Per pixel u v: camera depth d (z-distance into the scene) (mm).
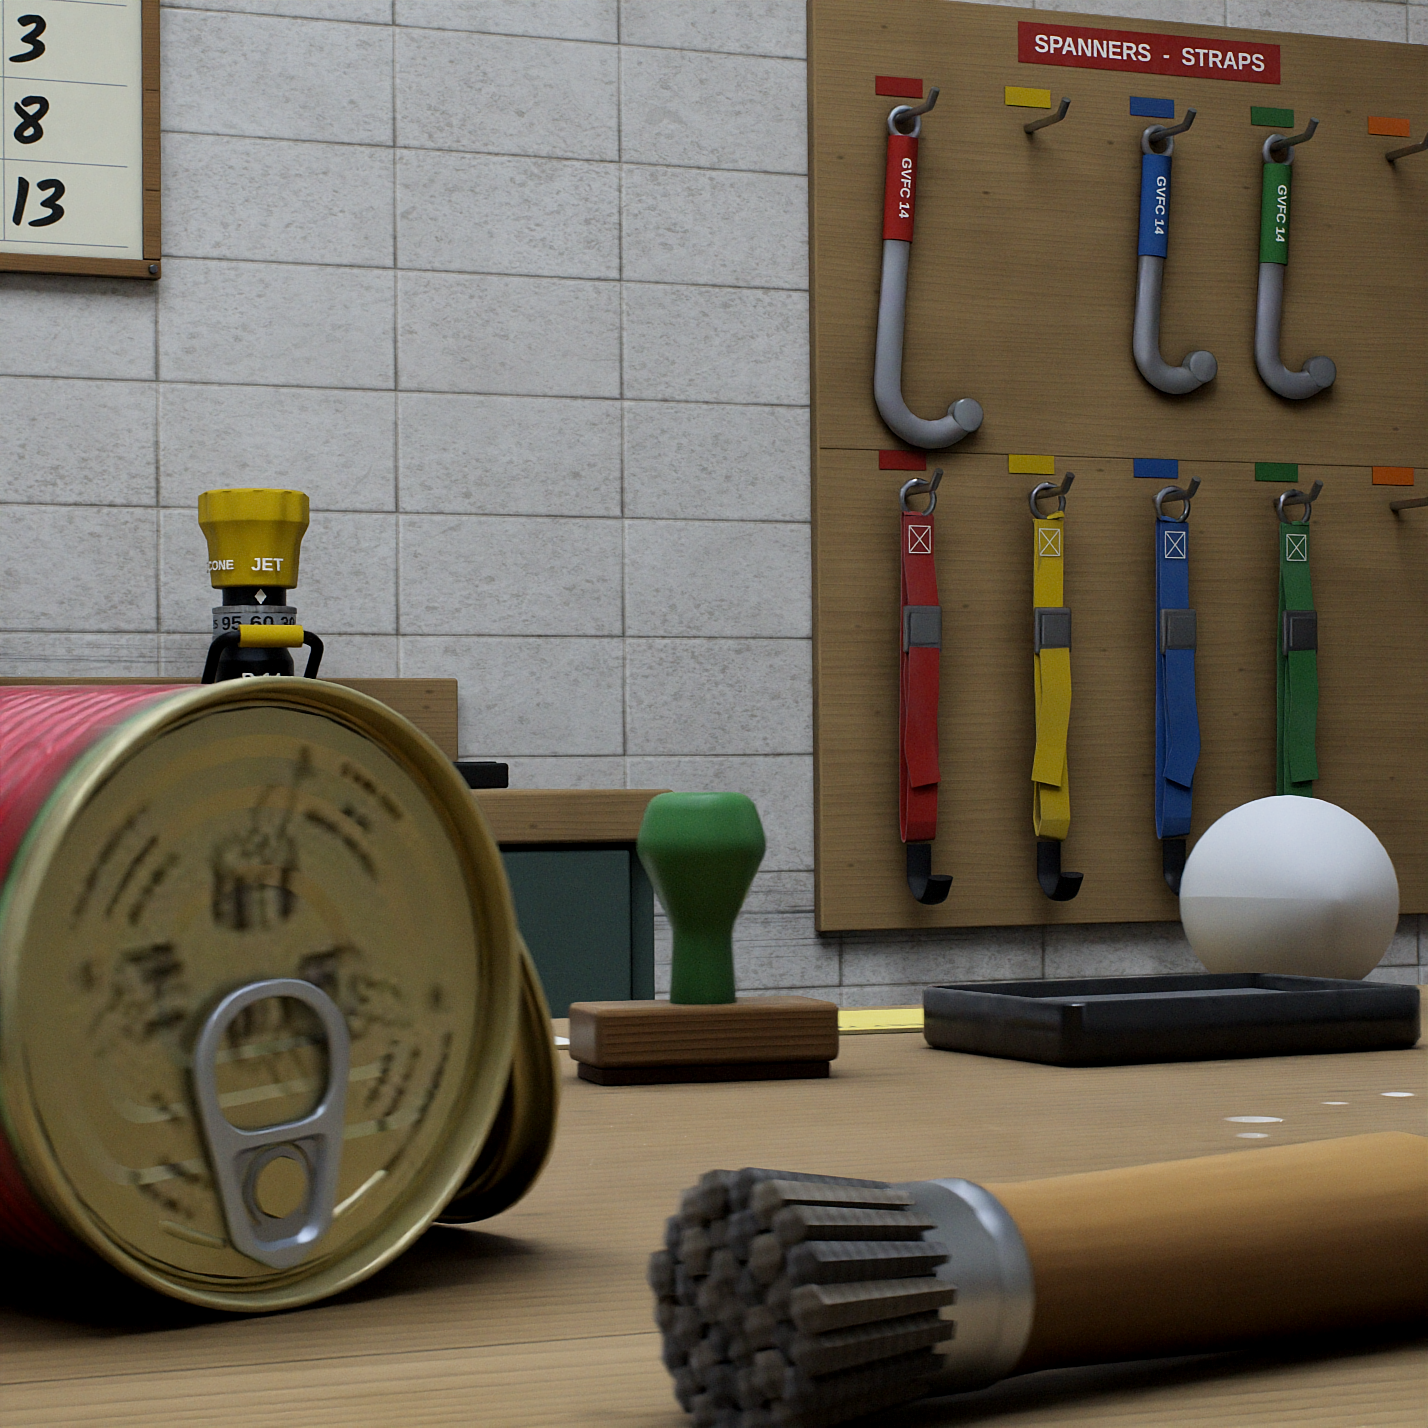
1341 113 3389
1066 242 3261
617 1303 455
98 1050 433
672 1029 773
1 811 436
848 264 3168
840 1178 370
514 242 3058
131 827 436
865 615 3168
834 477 3158
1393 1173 416
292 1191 453
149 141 2908
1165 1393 386
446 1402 384
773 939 3146
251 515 2773
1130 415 3286
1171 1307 388
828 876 3147
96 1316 447
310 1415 377
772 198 3160
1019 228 3241
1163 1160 615
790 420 3163
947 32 3214
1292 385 3340
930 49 3207
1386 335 3405
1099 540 3269
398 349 3013
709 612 3127
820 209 3158
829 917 3147
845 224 3168
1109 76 3284
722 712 3130
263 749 451
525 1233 525
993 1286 369
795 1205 355
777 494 3157
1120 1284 383
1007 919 3221
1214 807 3315
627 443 3098
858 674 3164
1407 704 3407
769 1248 356
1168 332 3304
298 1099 456
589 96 3090
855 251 3171
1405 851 3402
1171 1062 820
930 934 3211
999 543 3226
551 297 3071
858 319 3171
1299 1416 371
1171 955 3315
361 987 465
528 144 3065
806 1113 705
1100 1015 809
